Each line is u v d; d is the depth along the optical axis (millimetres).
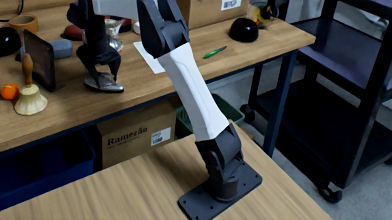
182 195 715
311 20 2099
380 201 1703
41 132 835
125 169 778
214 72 1126
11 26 1234
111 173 765
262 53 1254
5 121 846
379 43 1870
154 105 1571
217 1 1425
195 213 680
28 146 883
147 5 697
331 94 2191
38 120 857
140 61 1146
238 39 1322
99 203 696
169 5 738
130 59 1153
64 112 891
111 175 760
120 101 947
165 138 1578
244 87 2519
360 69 1598
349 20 2578
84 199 702
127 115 1496
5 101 914
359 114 1457
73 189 722
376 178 1833
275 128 1594
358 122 1468
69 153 1569
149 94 995
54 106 909
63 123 862
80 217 666
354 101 2455
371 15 2307
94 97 955
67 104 920
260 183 763
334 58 1678
